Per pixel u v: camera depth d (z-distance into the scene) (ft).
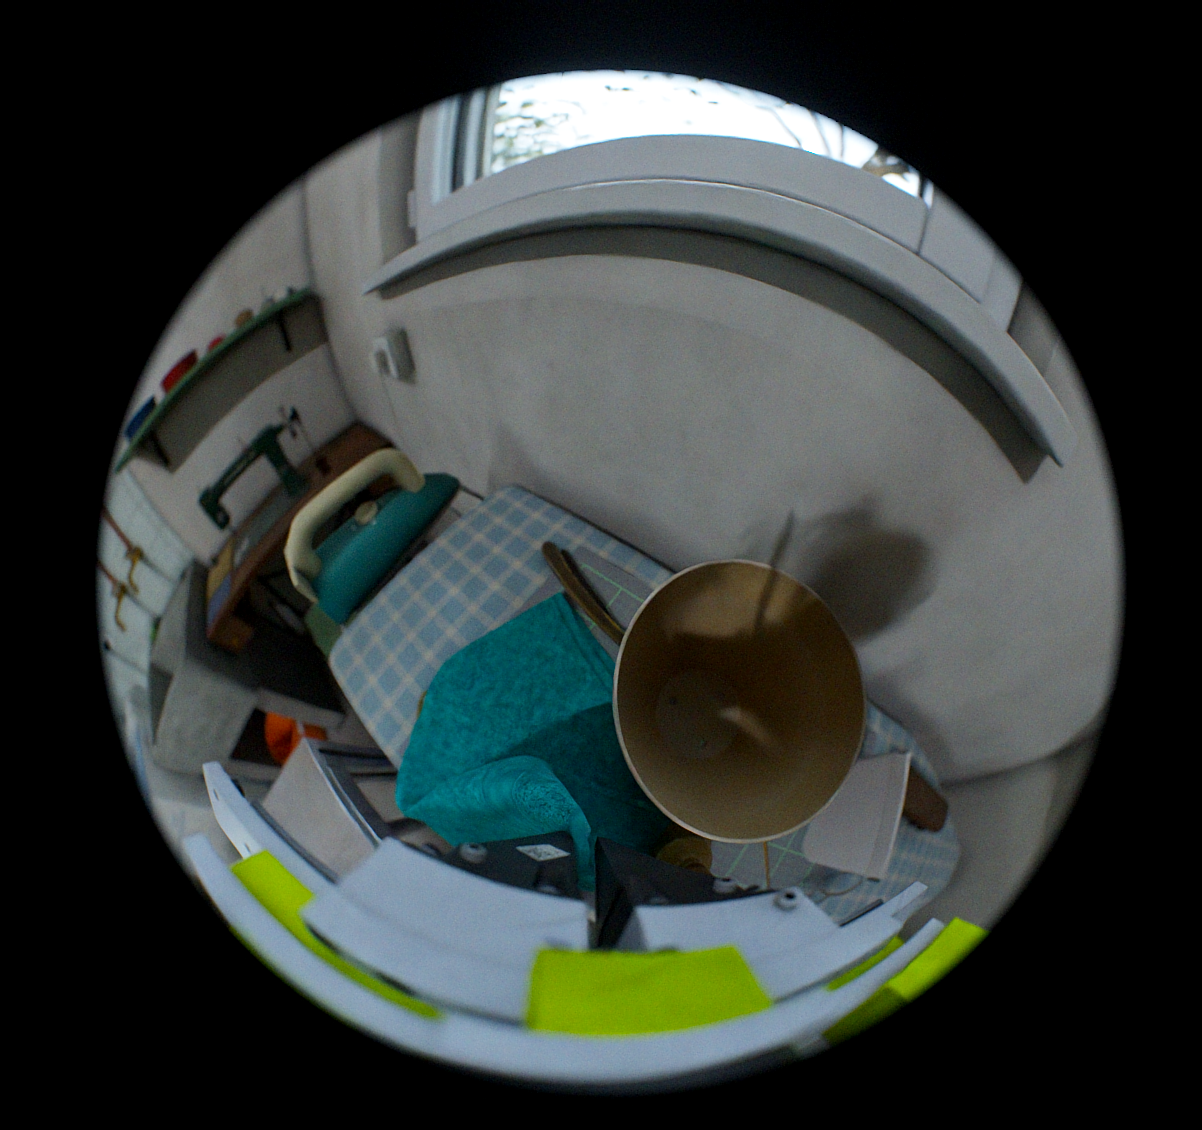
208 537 1.093
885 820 0.355
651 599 0.568
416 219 0.417
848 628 0.836
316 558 0.767
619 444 0.922
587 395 0.833
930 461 0.353
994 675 0.390
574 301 0.577
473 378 1.029
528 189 0.319
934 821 0.403
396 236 0.473
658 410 0.746
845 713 0.511
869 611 0.732
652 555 1.255
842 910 0.369
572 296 0.565
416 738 0.642
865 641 0.812
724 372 0.556
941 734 0.710
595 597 0.979
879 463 0.459
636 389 0.729
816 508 0.660
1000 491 0.223
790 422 0.550
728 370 0.547
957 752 0.651
